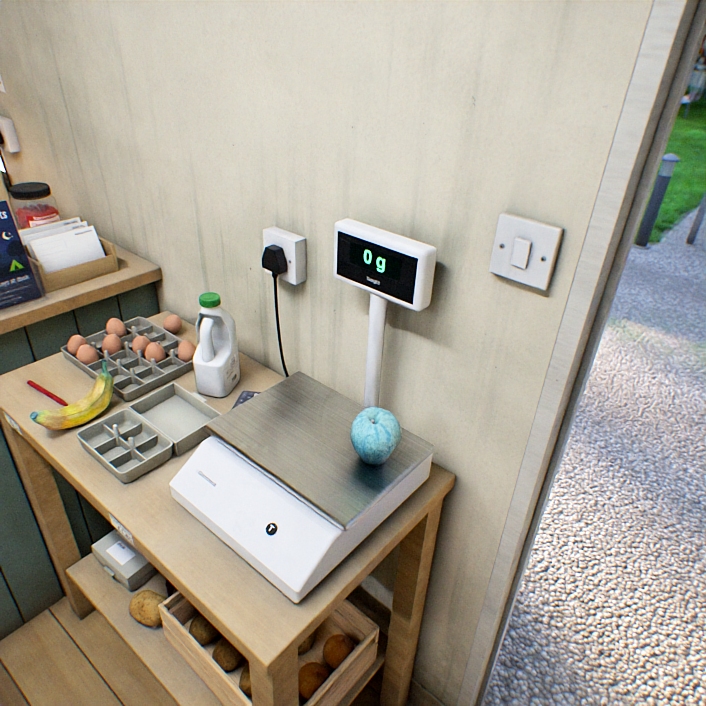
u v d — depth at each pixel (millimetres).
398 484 898
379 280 883
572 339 777
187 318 1454
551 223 732
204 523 892
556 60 655
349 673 1221
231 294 1279
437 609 1239
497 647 1225
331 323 1093
